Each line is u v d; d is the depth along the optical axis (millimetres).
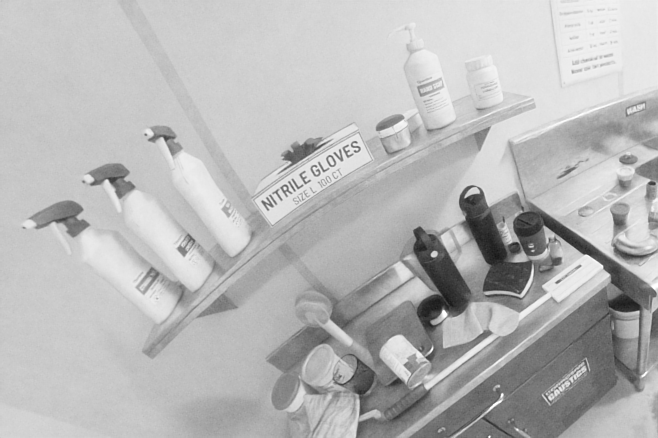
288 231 369
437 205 816
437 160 748
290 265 553
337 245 639
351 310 732
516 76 776
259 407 565
